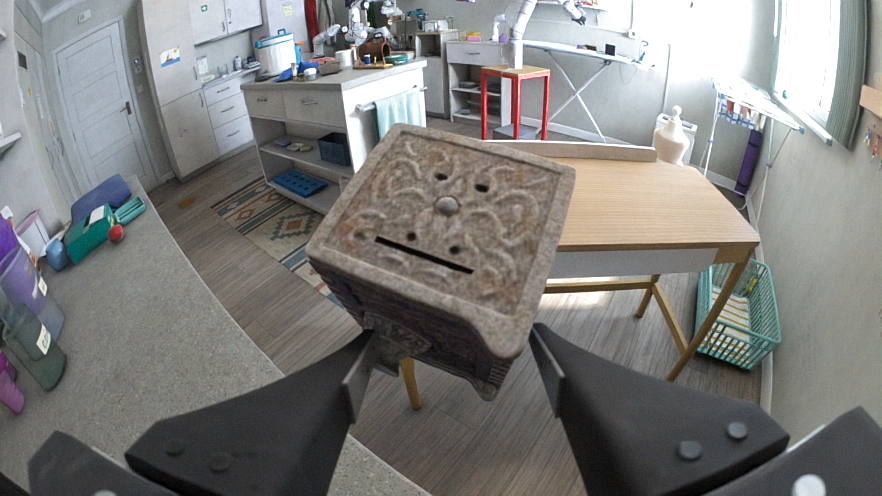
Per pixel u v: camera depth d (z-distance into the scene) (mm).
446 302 85
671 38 2172
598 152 1063
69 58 1518
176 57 2356
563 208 97
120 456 205
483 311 83
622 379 65
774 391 923
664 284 1638
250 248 2036
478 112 3608
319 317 1585
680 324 1420
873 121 441
